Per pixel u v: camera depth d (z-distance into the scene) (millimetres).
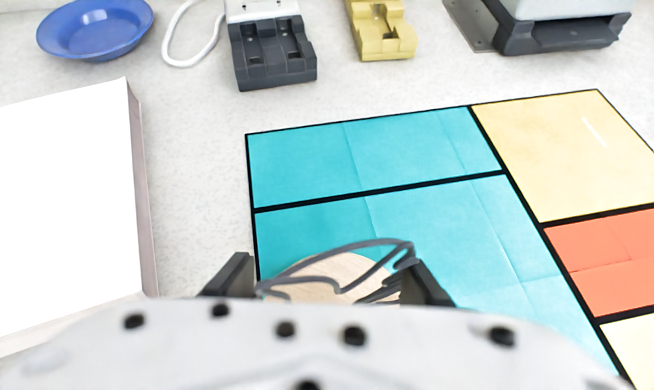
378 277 195
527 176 272
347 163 278
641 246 240
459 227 247
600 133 298
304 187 265
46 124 263
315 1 412
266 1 353
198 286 224
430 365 54
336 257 201
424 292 113
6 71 339
